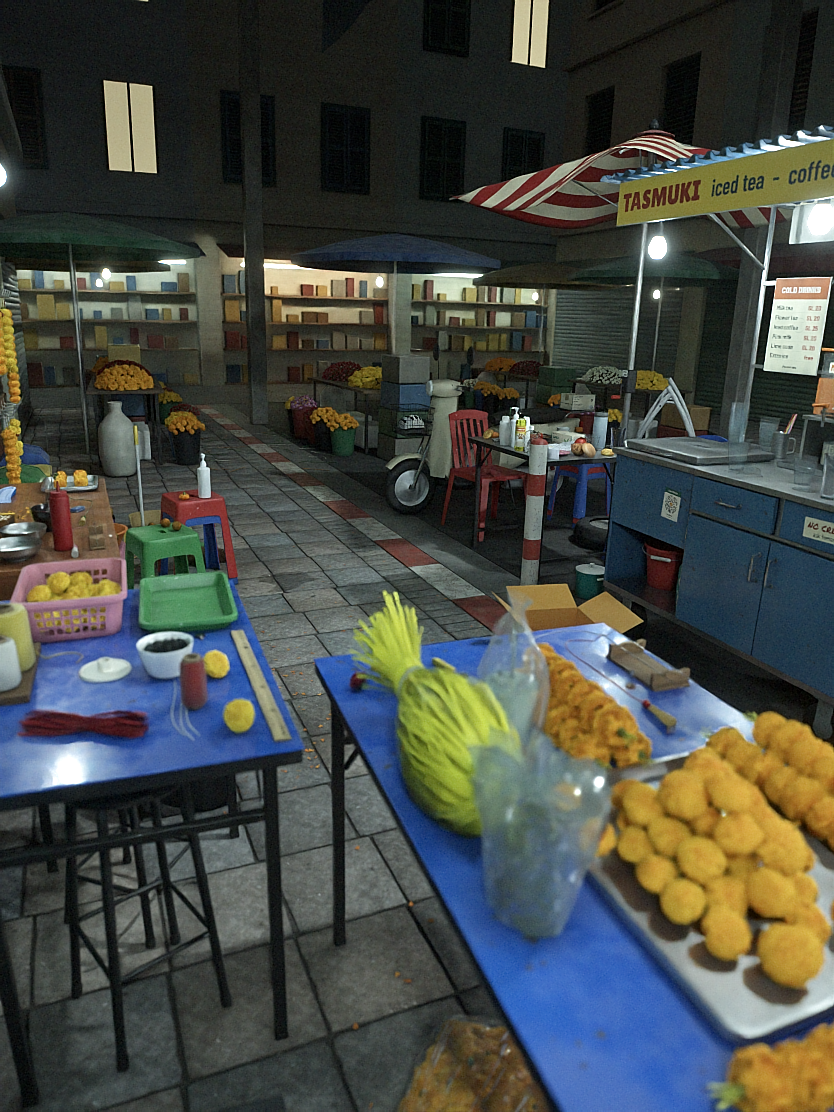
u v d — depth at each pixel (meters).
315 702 3.011
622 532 3.688
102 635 1.713
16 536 2.288
